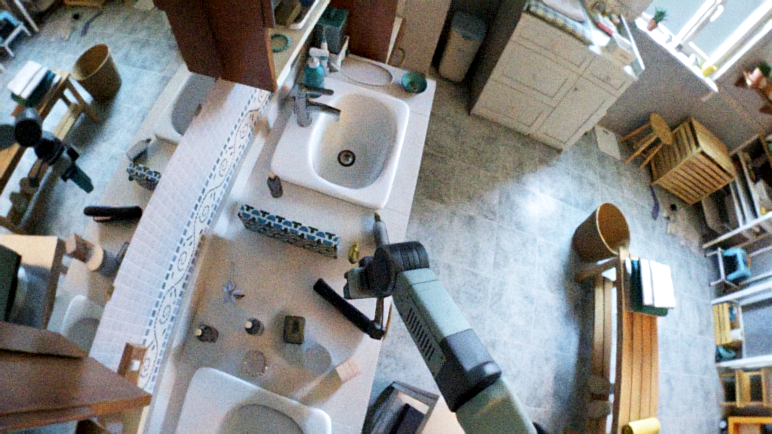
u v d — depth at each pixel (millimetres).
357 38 1128
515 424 285
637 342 1342
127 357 467
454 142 2181
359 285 557
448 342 353
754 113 1708
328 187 922
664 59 1826
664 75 1931
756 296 1780
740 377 1639
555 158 2314
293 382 727
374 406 1481
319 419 688
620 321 1393
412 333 408
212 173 715
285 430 762
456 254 1867
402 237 921
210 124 645
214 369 690
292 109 1029
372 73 1148
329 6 991
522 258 1931
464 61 2215
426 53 2164
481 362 338
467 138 2216
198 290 737
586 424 1459
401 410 1361
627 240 1813
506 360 1670
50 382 228
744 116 1787
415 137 1064
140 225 482
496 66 1846
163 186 529
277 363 737
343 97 1075
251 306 778
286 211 892
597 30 1626
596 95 1755
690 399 1714
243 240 839
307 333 779
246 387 686
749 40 1354
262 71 588
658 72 1938
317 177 929
